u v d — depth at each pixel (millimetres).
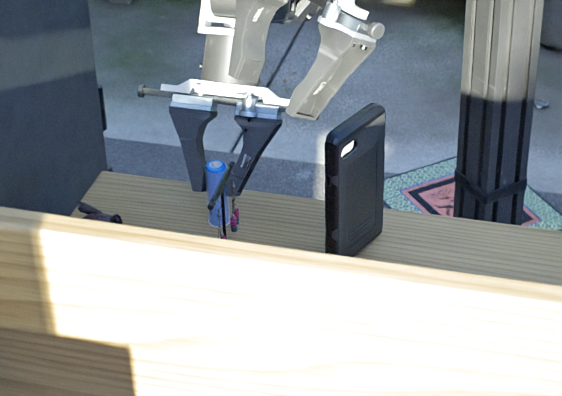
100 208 1198
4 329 676
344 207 1075
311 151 2951
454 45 3413
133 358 663
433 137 3000
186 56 3373
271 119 1130
